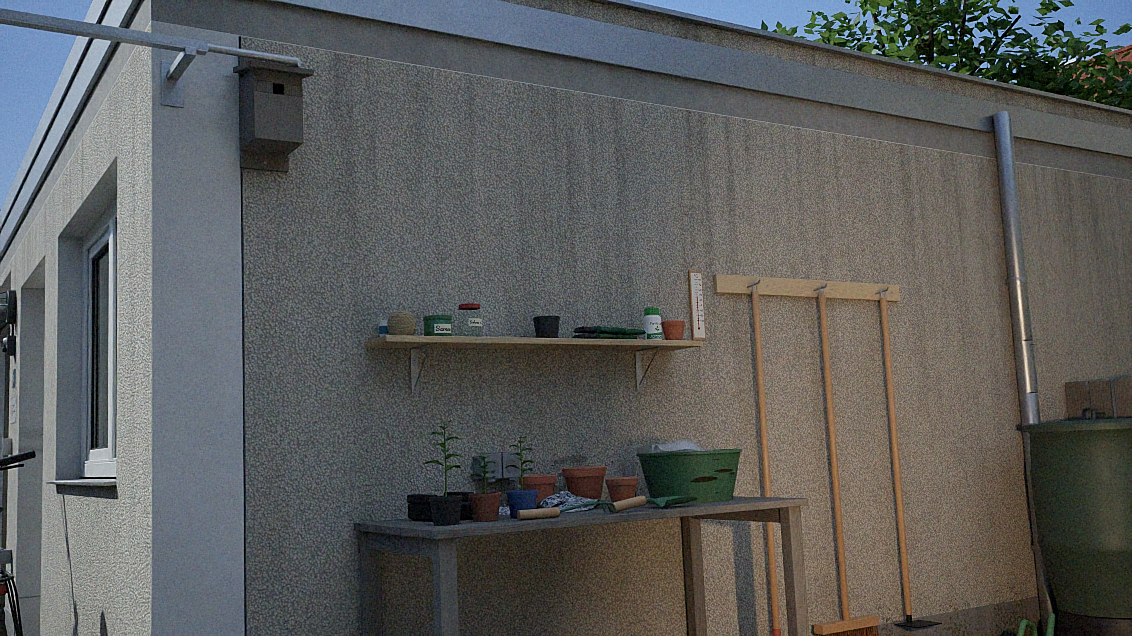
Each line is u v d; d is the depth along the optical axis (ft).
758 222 13.752
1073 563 14.077
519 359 11.626
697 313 12.977
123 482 10.614
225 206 10.134
